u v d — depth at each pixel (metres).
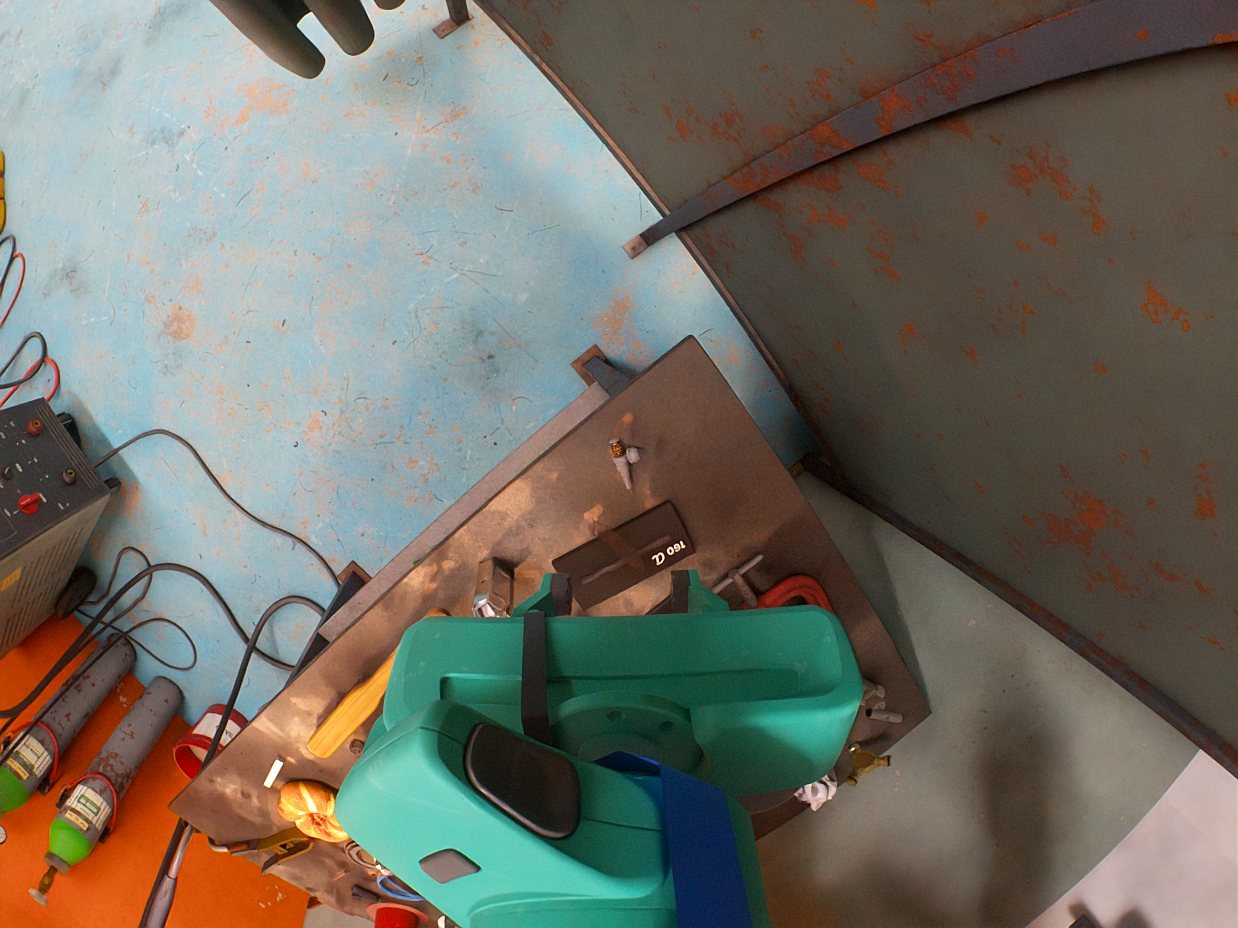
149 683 1.240
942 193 0.347
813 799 0.622
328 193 0.971
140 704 1.087
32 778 0.583
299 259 1.007
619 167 1.098
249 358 1.050
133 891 0.701
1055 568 0.555
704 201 0.731
